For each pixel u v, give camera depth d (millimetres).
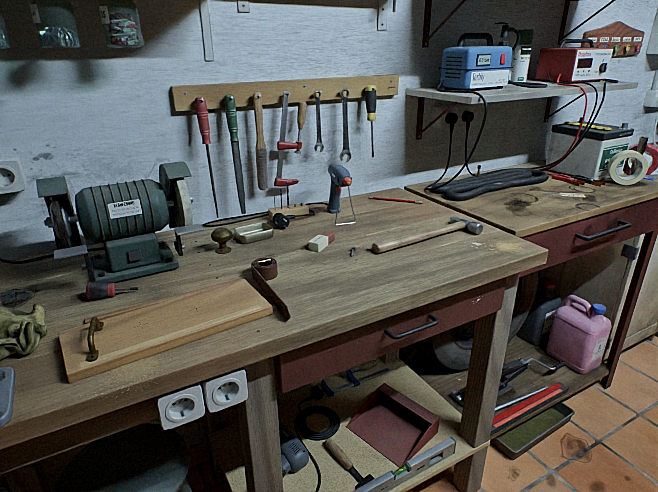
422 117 1544
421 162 1618
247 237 1140
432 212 1345
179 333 768
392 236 1184
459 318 1082
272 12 1187
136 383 686
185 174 974
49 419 638
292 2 1203
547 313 1974
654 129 2173
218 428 1449
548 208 1368
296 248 1121
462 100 1276
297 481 1282
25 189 1018
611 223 1452
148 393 701
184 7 1085
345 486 1266
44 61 990
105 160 1118
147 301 899
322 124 1374
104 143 1104
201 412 774
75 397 658
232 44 1167
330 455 1361
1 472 689
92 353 714
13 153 1022
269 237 1176
